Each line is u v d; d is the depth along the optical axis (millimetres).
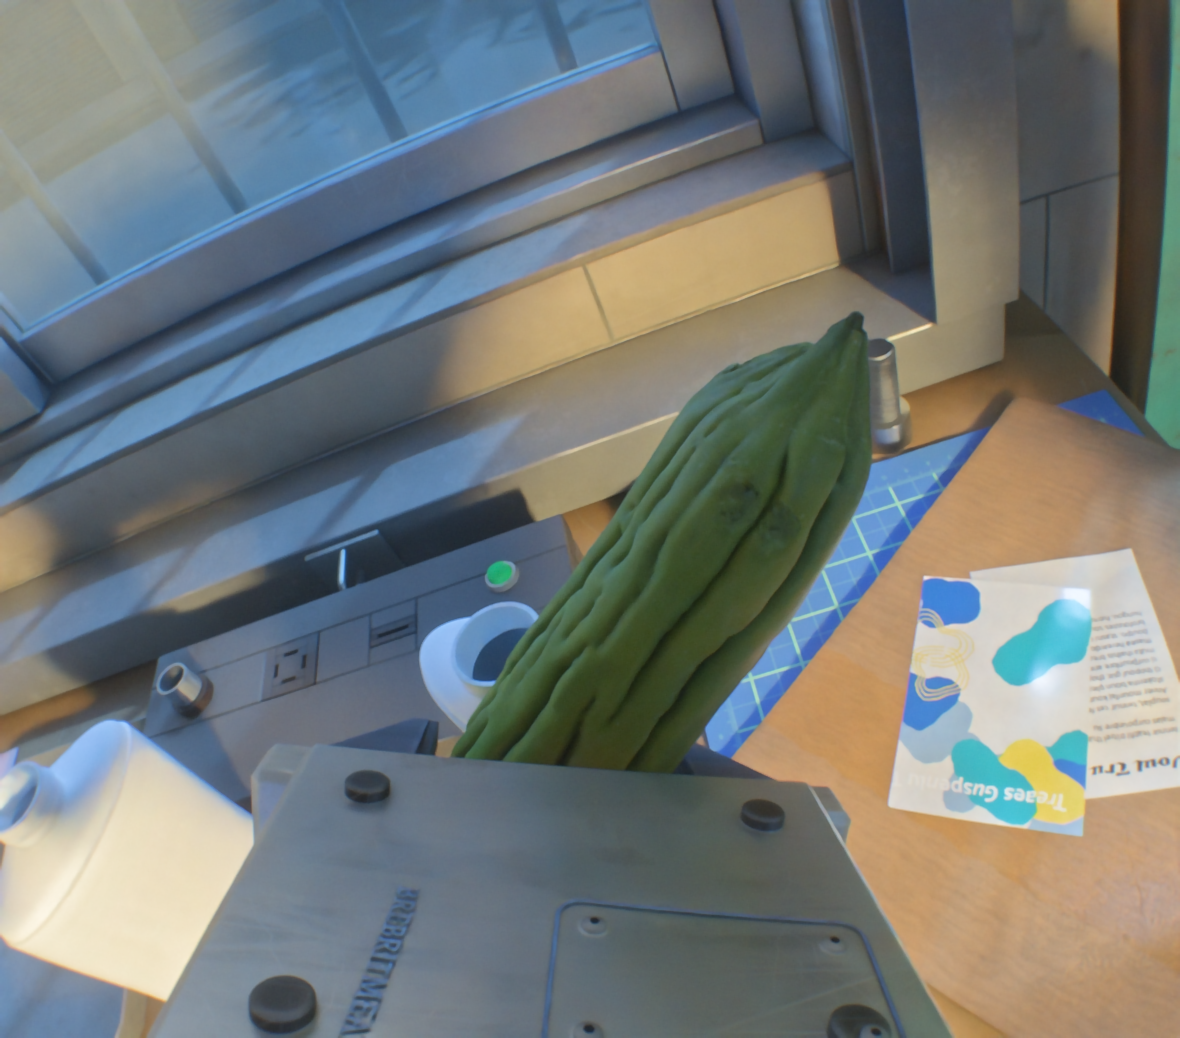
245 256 551
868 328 461
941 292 429
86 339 571
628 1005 75
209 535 538
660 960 82
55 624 535
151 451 528
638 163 507
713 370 480
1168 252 739
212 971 72
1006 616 368
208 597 511
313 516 513
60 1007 393
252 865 89
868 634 387
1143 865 282
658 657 124
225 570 508
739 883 97
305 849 93
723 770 154
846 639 390
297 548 498
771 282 514
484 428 513
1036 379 463
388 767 115
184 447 530
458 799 109
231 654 438
